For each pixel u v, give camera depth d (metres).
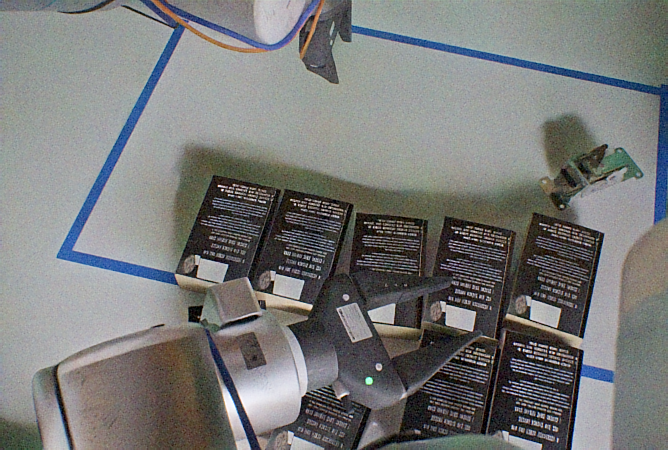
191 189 1.236
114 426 0.486
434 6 1.445
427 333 1.062
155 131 1.295
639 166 1.263
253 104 1.325
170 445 0.486
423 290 0.749
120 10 1.436
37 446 1.029
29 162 1.262
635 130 1.300
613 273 1.163
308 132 1.295
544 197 1.232
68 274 1.159
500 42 1.400
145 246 1.183
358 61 1.375
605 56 1.384
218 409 0.520
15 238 1.190
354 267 1.113
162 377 0.496
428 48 1.392
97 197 1.228
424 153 1.274
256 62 1.373
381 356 0.681
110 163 1.261
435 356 0.702
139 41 1.397
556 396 1.020
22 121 1.304
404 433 0.347
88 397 0.493
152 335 0.502
